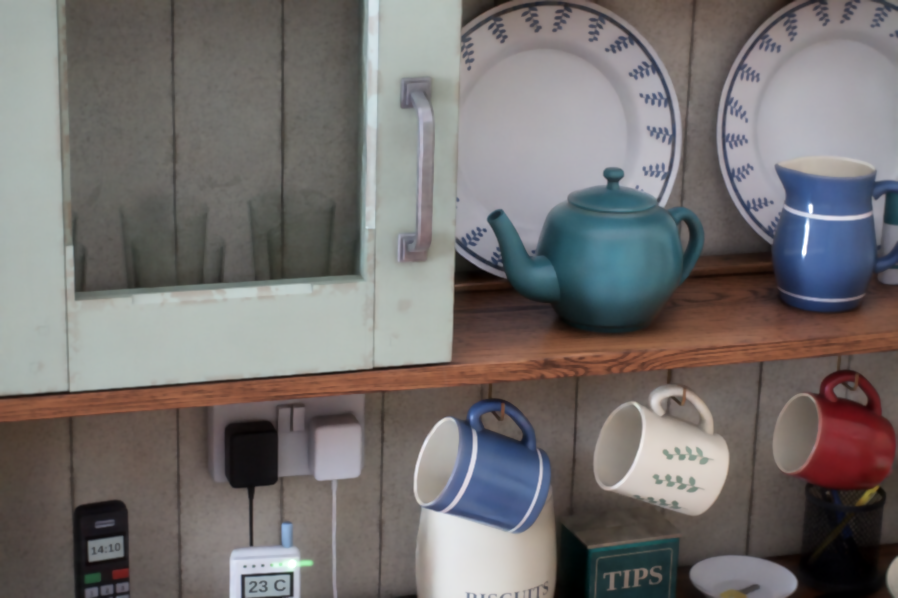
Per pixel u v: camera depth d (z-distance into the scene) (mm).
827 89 2046
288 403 1957
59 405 1660
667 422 1864
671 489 1861
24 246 1610
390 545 2073
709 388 2126
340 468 1959
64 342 1643
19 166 1590
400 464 2049
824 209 1880
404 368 1739
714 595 2064
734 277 2009
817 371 2157
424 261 1712
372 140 1670
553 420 2084
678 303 1927
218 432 1945
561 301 1833
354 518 2052
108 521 1858
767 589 2119
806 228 1888
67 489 1955
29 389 1646
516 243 1806
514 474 1813
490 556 1932
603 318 1825
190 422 1971
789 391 2155
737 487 2172
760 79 2011
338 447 1952
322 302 1697
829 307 1906
